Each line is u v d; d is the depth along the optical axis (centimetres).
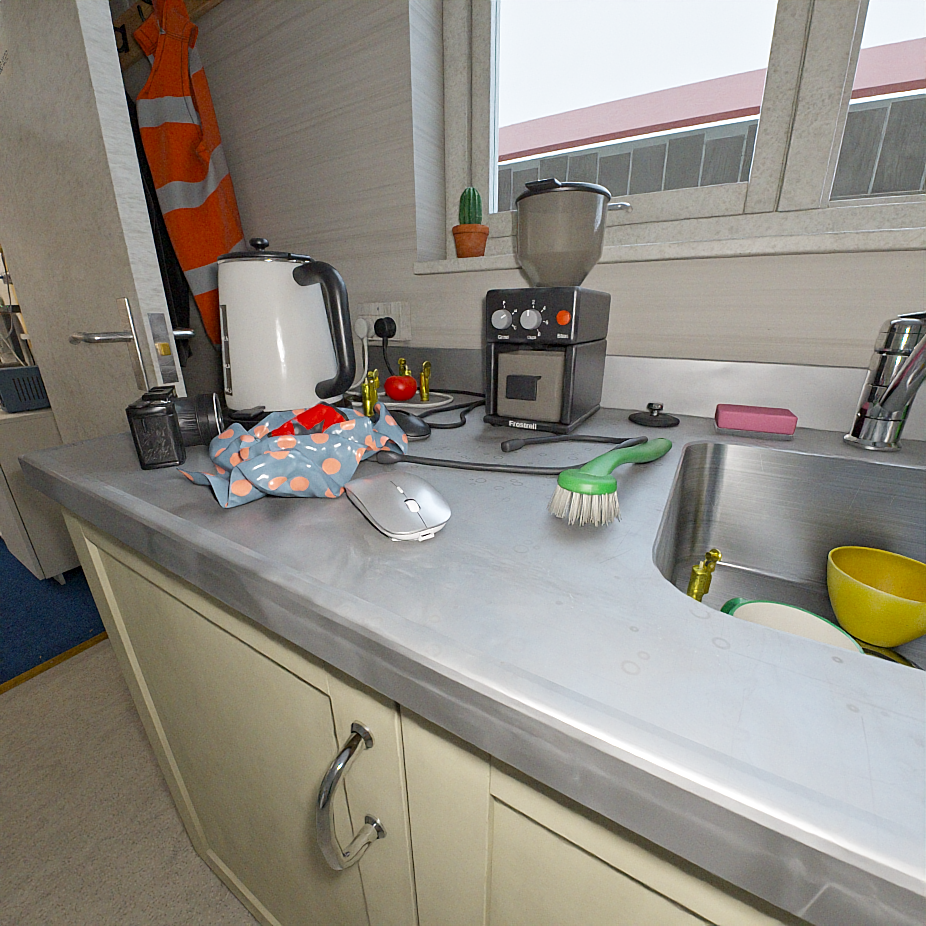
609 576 24.2
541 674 17.5
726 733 14.8
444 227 85.1
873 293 48.9
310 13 75.6
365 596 22.6
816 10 50.3
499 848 24.7
